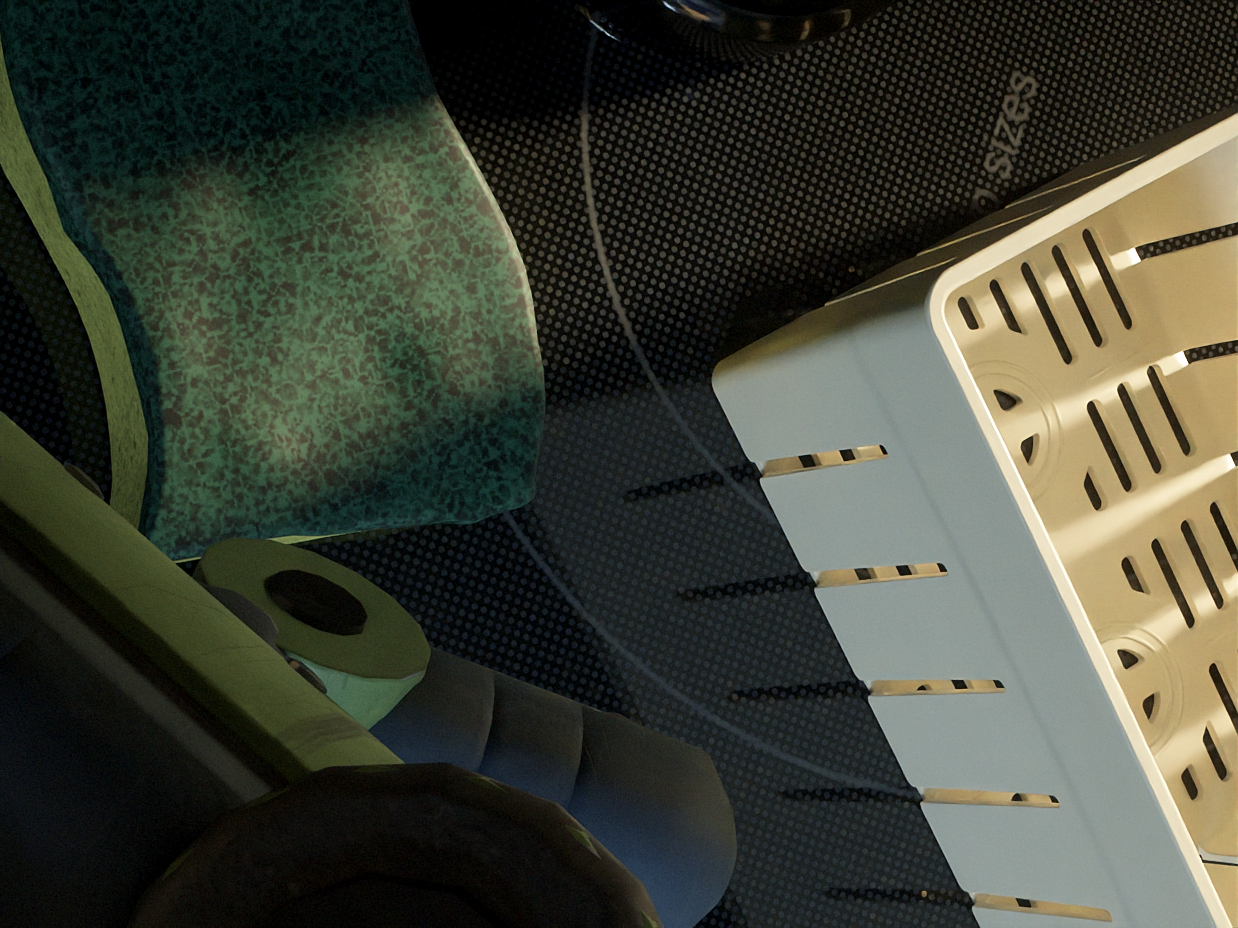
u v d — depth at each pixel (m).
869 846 0.540
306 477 0.460
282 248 0.457
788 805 0.532
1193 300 0.554
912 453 0.475
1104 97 0.557
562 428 0.509
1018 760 0.505
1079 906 0.559
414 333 0.468
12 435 0.117
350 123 0.461
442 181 0.468
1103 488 0.557
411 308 0.468
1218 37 0.568
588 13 0.507
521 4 0.501
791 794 0.532
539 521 0.508
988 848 0.531
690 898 0.181
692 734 0.523
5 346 0.463
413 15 0.492
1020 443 0.548
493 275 0.474
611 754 0.178
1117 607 0.560
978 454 0.457
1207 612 0.570
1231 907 0.542
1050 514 0.552
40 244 0.464
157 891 0.107
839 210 0.531
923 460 0.473
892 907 0.543
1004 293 0.547
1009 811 0.517
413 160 0.466
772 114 0.524
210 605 0.116
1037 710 0.489
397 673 0.171
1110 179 0.483
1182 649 0.567
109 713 0.110
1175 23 0.563
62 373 0.467
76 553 0.113
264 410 0.457
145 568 0.115
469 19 0.496
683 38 0.502
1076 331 0.553
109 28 0.441
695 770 0.181
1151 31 0.561
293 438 0.459
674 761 0.180
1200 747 0.570
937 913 0.548
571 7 0.505
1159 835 0.476
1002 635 0.484
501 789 0.107
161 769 0.109
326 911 0.105
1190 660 0.568
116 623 0.112
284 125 0.456
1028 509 0.454
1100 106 0.556
